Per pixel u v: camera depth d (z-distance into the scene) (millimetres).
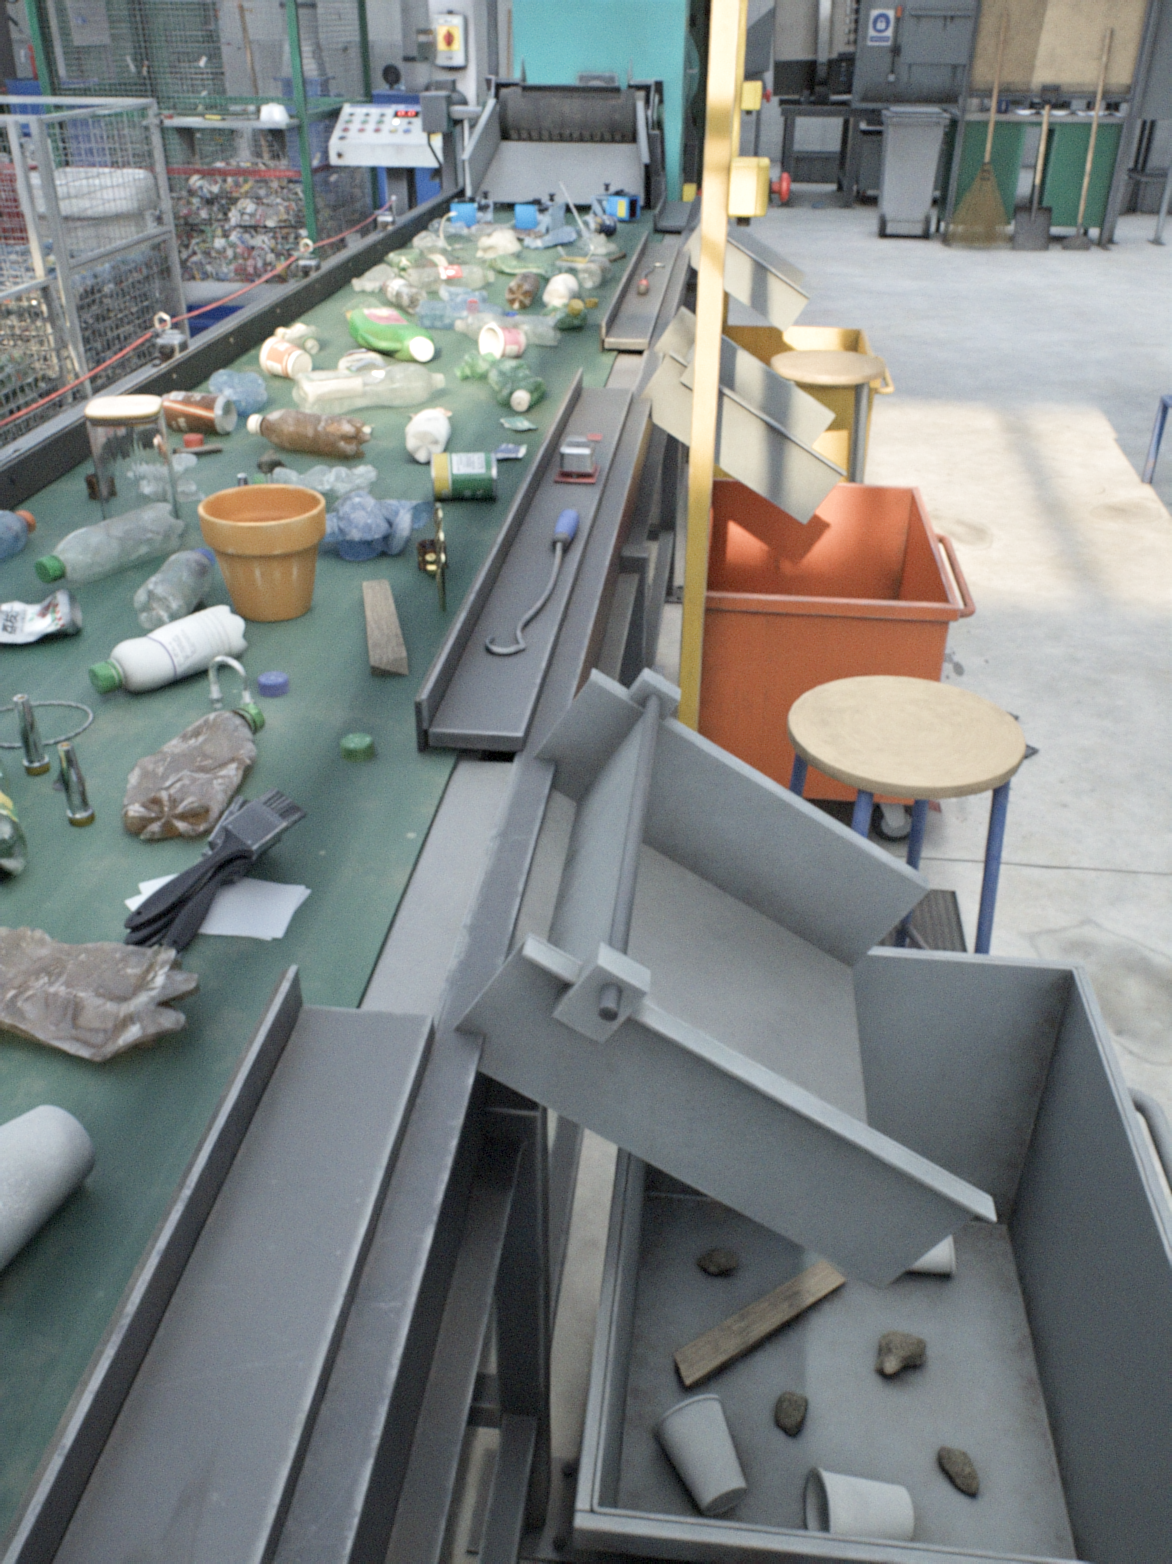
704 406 2151
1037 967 1464
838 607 2368
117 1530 586
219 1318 680
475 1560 1434
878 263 8838
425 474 2009
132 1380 648
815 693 1802
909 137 9460
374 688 1377
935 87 10678
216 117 5609
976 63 9082
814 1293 1565
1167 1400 1104
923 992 1499
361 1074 837
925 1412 1451
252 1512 593
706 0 8329
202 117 5770
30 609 1499
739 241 4156
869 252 9238
